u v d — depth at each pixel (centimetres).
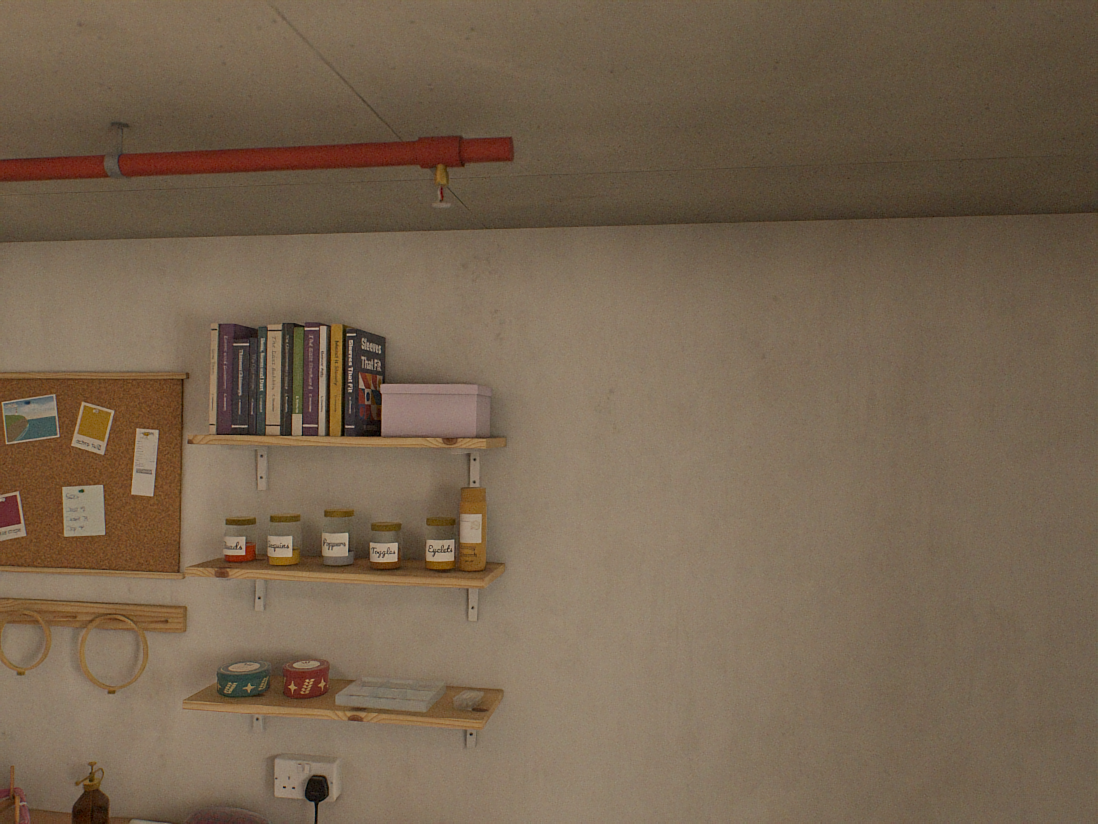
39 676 202.0
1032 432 168.2
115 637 199.1
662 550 179.3
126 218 180.4
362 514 190.0
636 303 181.2
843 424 173.9
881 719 171.6
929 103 112.4
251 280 195.4
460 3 87.3
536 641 183.2
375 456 189.8
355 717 168.2
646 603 179.6
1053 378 167.7
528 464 184.2
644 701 179.2
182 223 184.3
